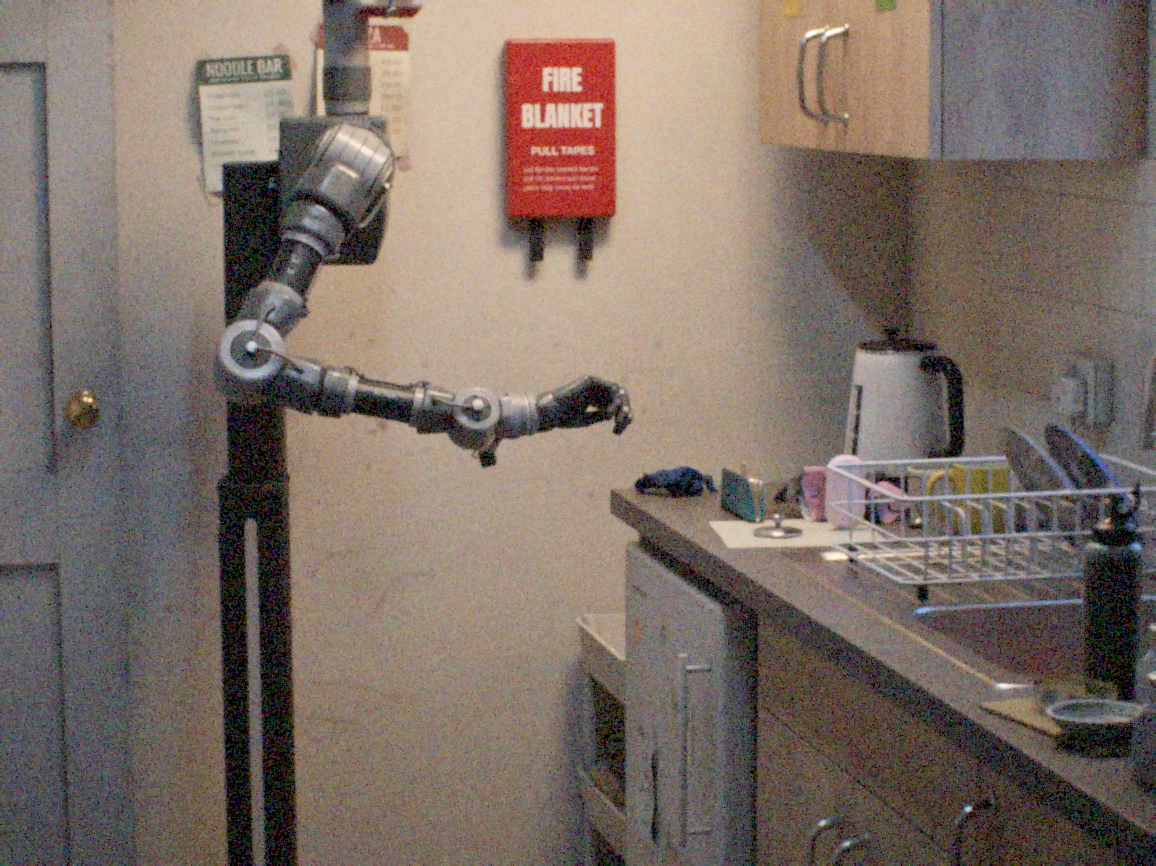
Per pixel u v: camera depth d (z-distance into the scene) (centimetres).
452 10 459.0
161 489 458.6
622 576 476.4
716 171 471.4
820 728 337.7
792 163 473.9
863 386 415.9
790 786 350.9
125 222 452.3
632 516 412.6
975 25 373.3
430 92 459.9
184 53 451.0
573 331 469.6
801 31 428.7
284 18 453.6
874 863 318.6
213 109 451.9
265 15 452.9
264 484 425.0
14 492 437.3
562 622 475.2
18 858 445.7
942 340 464.2
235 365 390.5
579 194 462.9
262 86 453.3
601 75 461.2
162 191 452.9
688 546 381.0
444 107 460.7
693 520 395.9
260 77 453.0
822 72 406.8
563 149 461.4
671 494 420.1
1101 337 396.2
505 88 460.1
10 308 435.1
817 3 420.2
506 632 473.4
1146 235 379.7
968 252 450.7
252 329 392.9
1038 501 349.1
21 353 436.3
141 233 453.0
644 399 473.5
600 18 464.2
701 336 474.2
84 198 433.7
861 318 479.6
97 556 440.7
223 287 456.8
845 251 477.6
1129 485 388.2
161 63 450.4
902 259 479.9
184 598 461.5
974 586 346.2
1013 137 376.3
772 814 359.3
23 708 442.9
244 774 429.7
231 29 452.1
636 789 419.1
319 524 464.7
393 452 465.8
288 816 432.3
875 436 414.4
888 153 390.5
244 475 425.3
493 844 477.4
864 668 307.1
